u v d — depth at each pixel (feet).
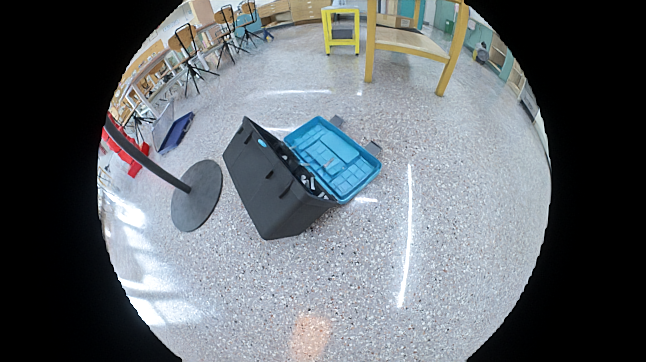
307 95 2.943
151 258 1.623
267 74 3.805
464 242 1.388
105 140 1.329
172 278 1.479
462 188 1.702
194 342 0.988
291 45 5.173
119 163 3.984
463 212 1.556
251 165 1.335
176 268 1.561
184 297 1.351
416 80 3.000
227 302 1.364
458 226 1.493
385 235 1.599
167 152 2.893
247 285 1.469
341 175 1.929
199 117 3.315
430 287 1.248
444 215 1.589
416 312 1.147
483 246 1.295
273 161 1.192
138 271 1.459
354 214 1.753
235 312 1.306
